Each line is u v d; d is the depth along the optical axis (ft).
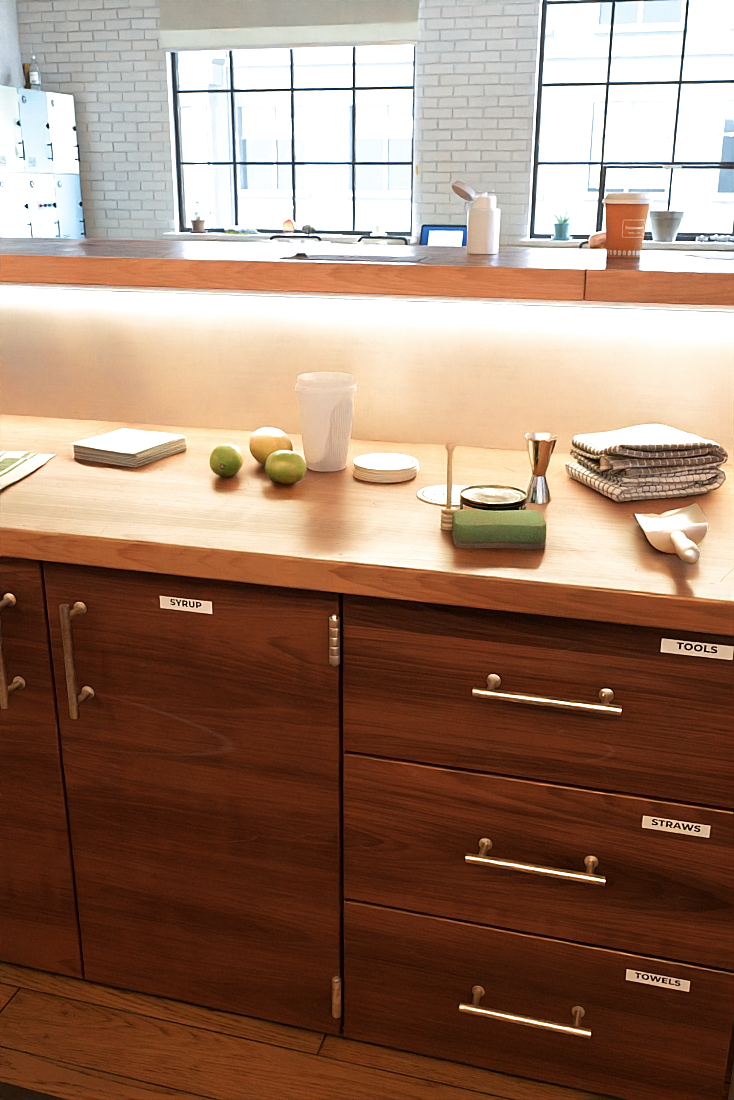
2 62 27.294
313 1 25.499
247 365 5.780
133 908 4.861
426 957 4.491
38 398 6.205
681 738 3.858
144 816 4.670
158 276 5.680
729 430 5.194
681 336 5.117
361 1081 4.877
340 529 4.249
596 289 5.086
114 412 6.096
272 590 4.130
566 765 4.021
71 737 4.641
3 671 4.465
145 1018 5.238
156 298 5.801
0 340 6.151
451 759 4.151
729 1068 4.957
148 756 4.557
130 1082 4.866
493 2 24.514
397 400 5.610
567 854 4.143
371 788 4.296
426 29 25.094
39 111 26.177
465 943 4.413
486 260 5.632
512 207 25.828
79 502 4.589
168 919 4.824
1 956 5.202
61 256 5.803
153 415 6.034
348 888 4.488
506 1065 4.558
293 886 4.566
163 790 4.594
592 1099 4.787
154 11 26.695
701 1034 4.237
